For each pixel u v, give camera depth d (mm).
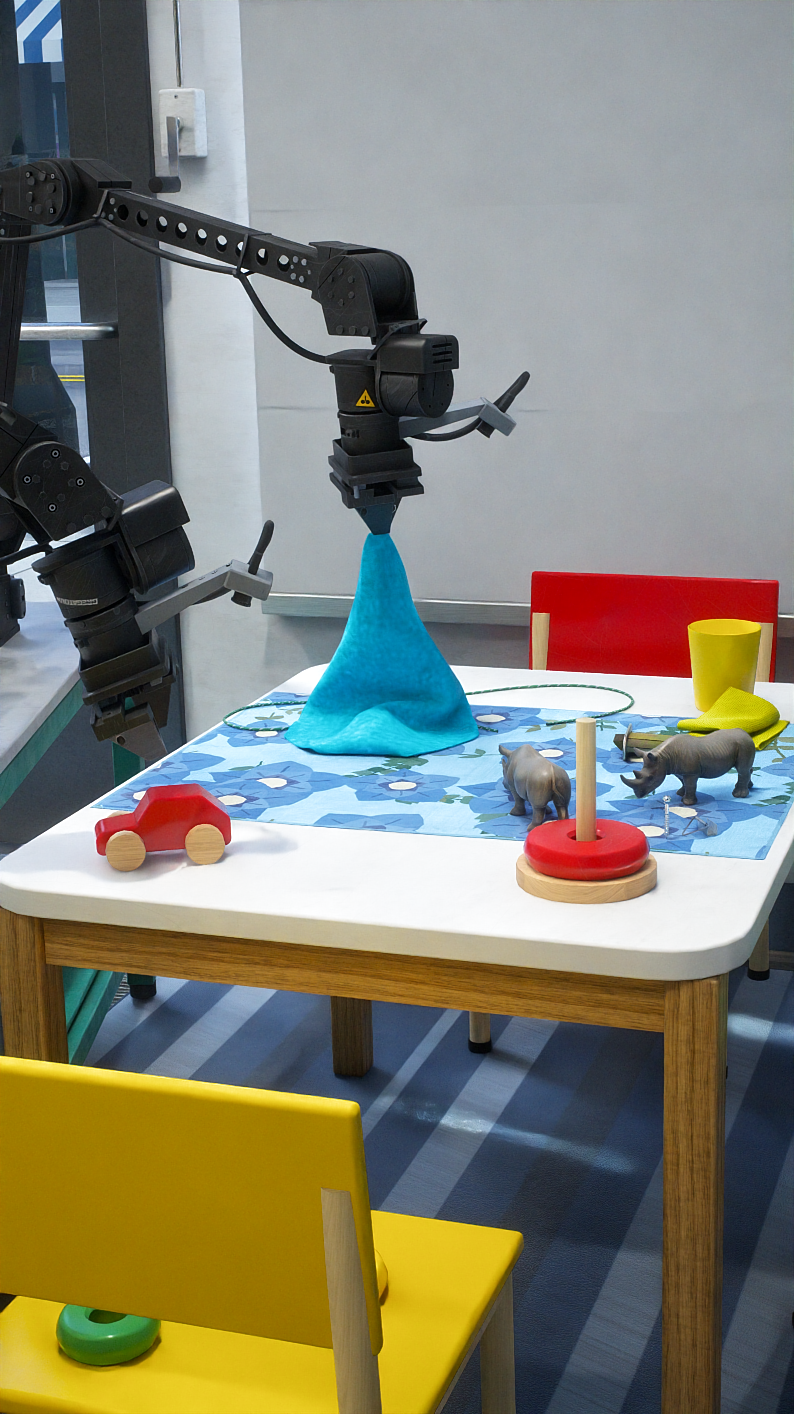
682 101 2493
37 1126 1186
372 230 2664
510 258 2613
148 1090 1147
